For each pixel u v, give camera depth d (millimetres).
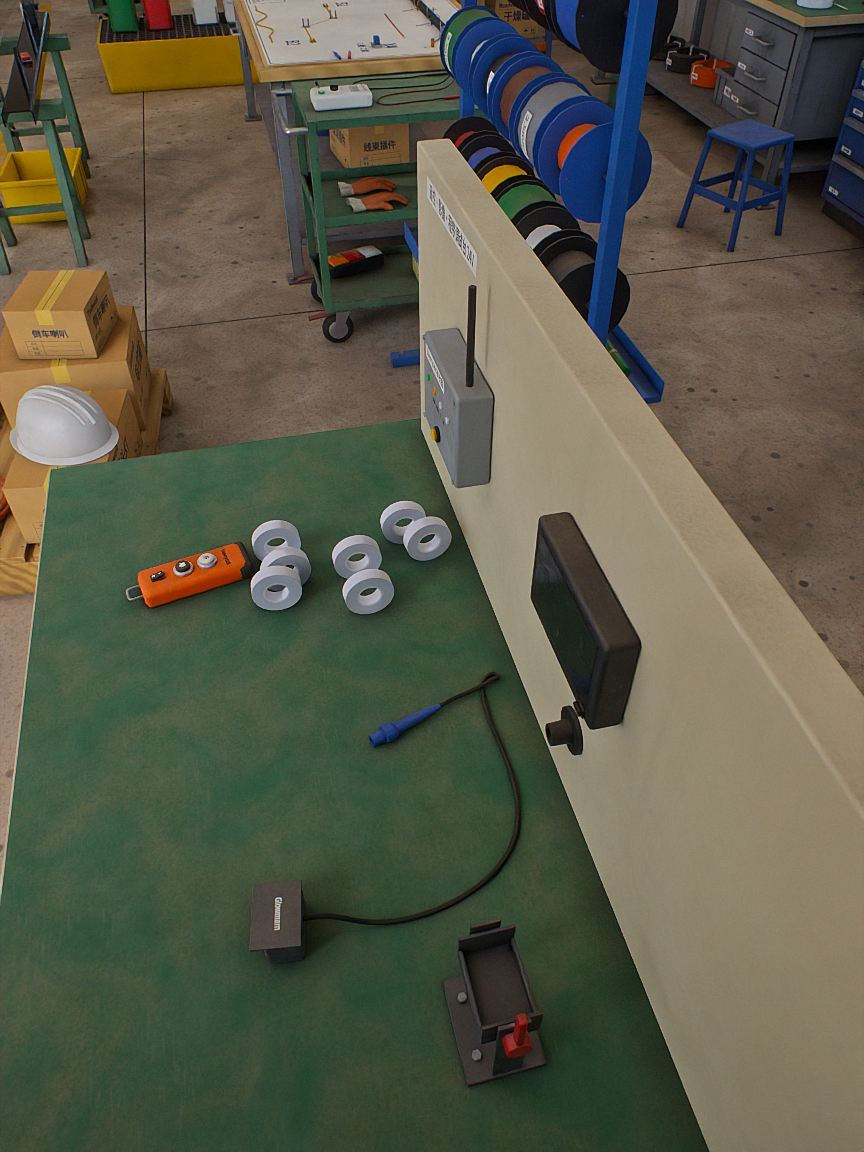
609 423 750
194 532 1405
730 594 603
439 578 1328
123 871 991
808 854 543
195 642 1237
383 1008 885
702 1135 805
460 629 1254
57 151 3746
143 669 1202
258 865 996
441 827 1030
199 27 5903
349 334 3475
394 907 961
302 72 3286
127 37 5751
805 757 528
